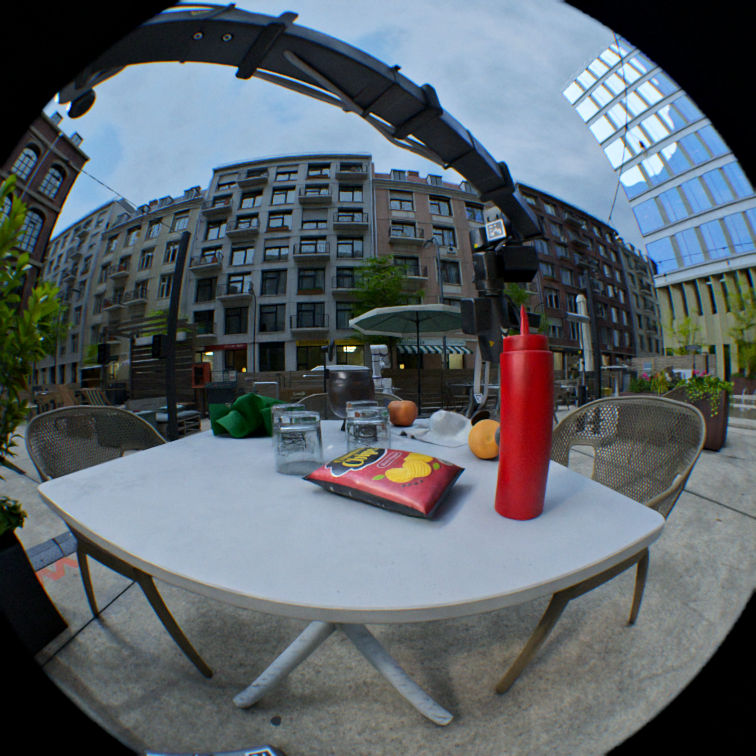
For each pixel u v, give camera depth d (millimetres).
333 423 865
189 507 239
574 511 207
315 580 155
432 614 128
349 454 349
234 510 250
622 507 182
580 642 412
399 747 208
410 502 242
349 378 679
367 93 112
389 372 6854
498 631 610
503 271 338
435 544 198
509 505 223
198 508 241
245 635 603
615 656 261
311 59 73
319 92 105
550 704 222
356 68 86
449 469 302
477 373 450
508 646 527
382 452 338
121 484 253
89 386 5506
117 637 320
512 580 137
